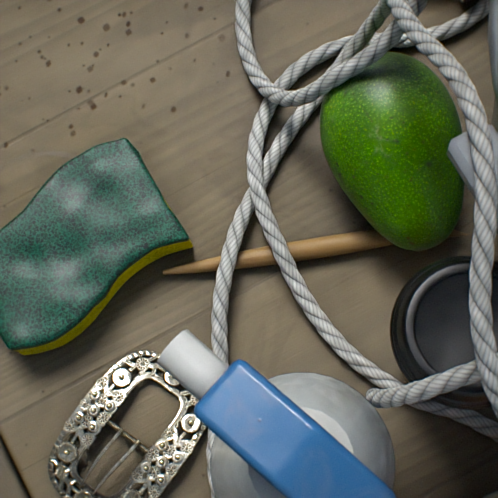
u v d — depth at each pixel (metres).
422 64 0.541
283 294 0.577
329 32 0.608
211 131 0.599
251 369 0.354
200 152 0.597
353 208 0.585
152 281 0.583
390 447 0.476
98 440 0.566
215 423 0.349
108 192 0.569
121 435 0.566
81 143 0.602
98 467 0.563
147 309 0.580
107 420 0.558
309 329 0.573
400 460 0.556
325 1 0.612
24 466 0.565
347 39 0.597
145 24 0.615
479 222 0.415
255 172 0.574
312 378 0.479
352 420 0.450
